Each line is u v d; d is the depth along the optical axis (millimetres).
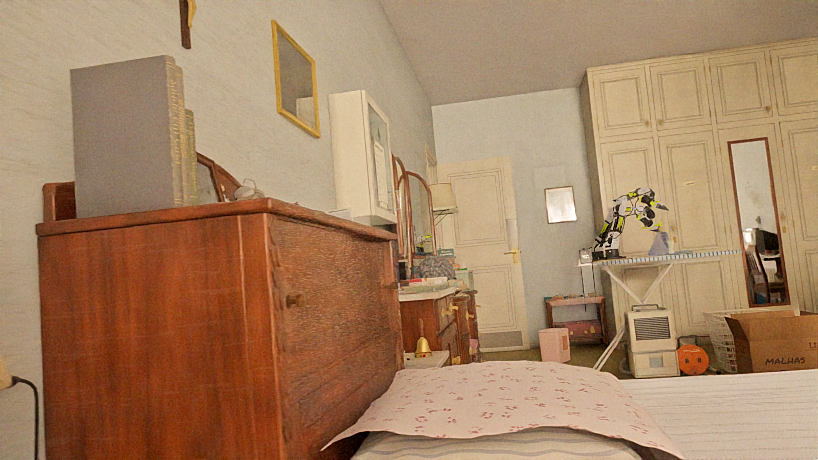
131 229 877
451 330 2731
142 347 863
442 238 6607
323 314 1081
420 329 2211
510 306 6399
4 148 867
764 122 5658
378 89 3754
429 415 1030
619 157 5853
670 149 5782
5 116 875
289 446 840
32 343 881
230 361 839
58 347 885
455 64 5526
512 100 6684
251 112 1756
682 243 5711
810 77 5615
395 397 1197
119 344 869
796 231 5554
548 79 6224
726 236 5650
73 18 1040
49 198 914
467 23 4637
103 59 1108
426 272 3160
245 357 836
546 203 6542
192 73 1433
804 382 1422
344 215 1369
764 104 5668
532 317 6501
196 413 843
